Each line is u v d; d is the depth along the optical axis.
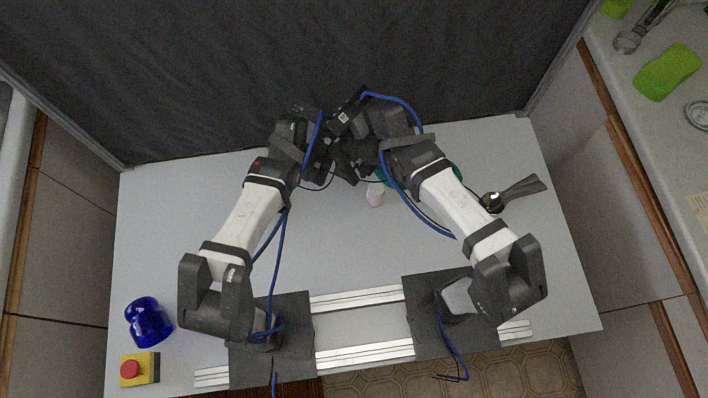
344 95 1.023
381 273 1.033
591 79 1.204
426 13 0.809
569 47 0.927
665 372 1.076
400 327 0.982
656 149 1.012
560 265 1.031
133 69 0.837
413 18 0.812
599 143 1.196
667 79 1.037
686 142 1.018
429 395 1.633
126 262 1.056
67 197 1.243
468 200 0.597
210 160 1.164
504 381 1.646
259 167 0.690
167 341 0.980
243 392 1.646
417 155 0.660
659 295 1.062
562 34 0.926
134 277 1.041
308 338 0.924
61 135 1.256
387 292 0.982
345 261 1.046
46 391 1.042
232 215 0.612
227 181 1.138
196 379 0.916
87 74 0.824
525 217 1.081
